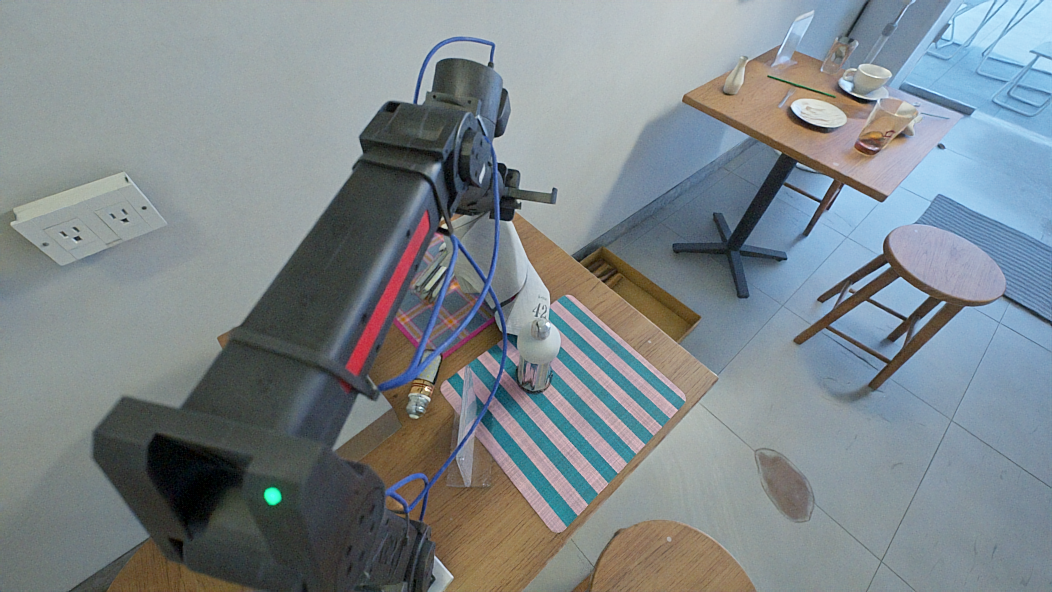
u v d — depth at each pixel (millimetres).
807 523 1188
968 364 1530
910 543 1168
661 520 774
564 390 674
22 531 775
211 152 598
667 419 651
